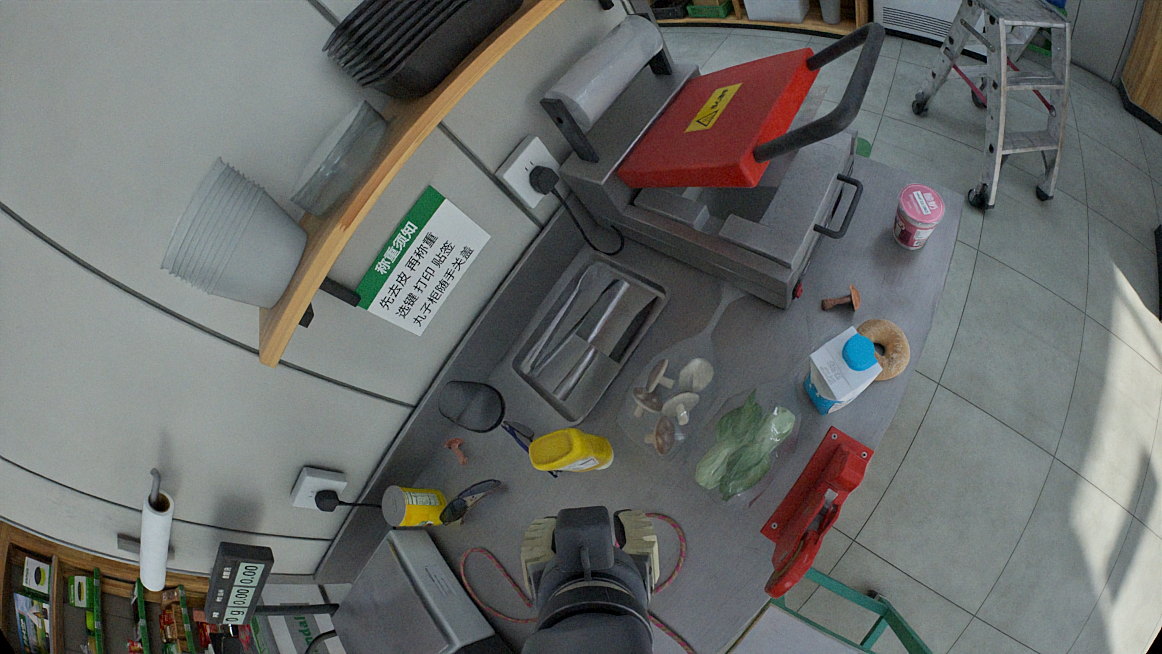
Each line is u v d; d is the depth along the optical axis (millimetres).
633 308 610
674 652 350
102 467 216
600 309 616
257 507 451
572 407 590
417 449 648
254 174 317
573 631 90
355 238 445
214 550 392
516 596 483
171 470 317
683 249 544
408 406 630
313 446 507
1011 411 682
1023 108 891
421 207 483
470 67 288
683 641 351
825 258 489
